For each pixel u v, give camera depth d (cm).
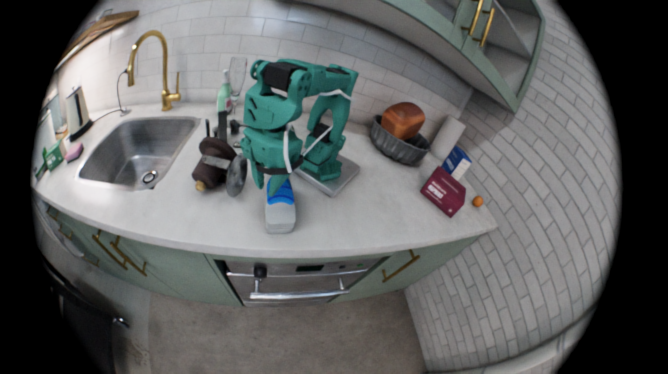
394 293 119.1
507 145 59.8
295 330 85.8
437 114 85.3
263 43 51.5
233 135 49.6
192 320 67.8
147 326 48.5
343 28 52.0
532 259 40.6
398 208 46.8
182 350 50.9
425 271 86.2
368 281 68.5
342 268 50.9
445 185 50.3
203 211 29.9
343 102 29.7
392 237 38.9
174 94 48.4
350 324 96.0
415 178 61.7
